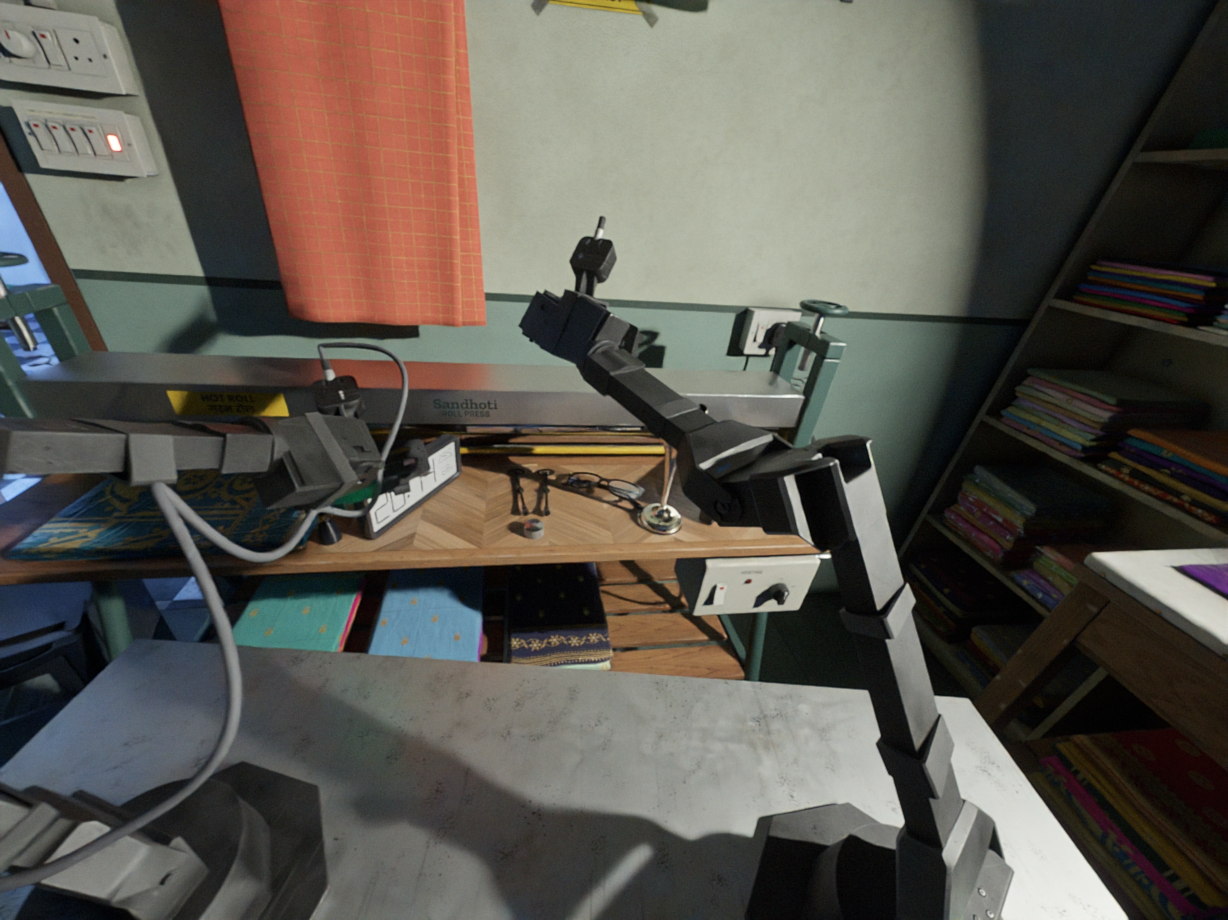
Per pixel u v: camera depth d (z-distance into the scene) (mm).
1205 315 1010
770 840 433
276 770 459
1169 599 725
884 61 942
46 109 784
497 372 843
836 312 807
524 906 388
